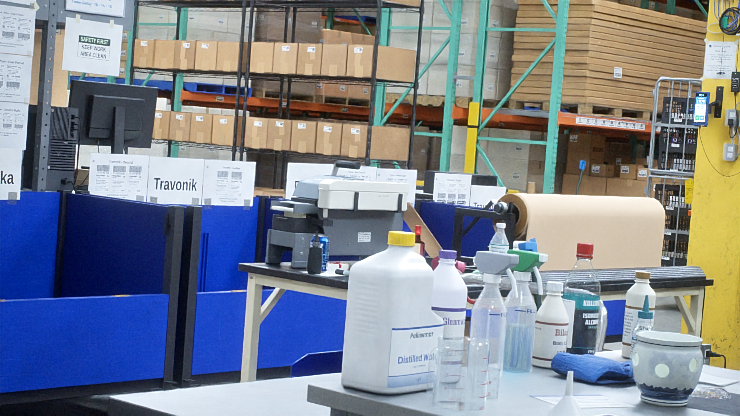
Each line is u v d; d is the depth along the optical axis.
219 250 7.631
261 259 7.821
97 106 7.325
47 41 6.874
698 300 5.884
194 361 6.479
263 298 6.757
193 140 10.741
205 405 3.090
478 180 11.228
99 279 6.695
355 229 5.190
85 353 6.033
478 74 15.747
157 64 11.024
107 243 6.660
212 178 7.549
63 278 6.872
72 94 7.244
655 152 18.590
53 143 7.060
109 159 7.051
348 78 9.744
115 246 6.622
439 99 16.382
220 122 10.559
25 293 6.766
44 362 5.886
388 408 2.450
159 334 6.316
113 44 7.157
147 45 11.086
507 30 15.531
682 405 2.624
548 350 2.949
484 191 9.239
